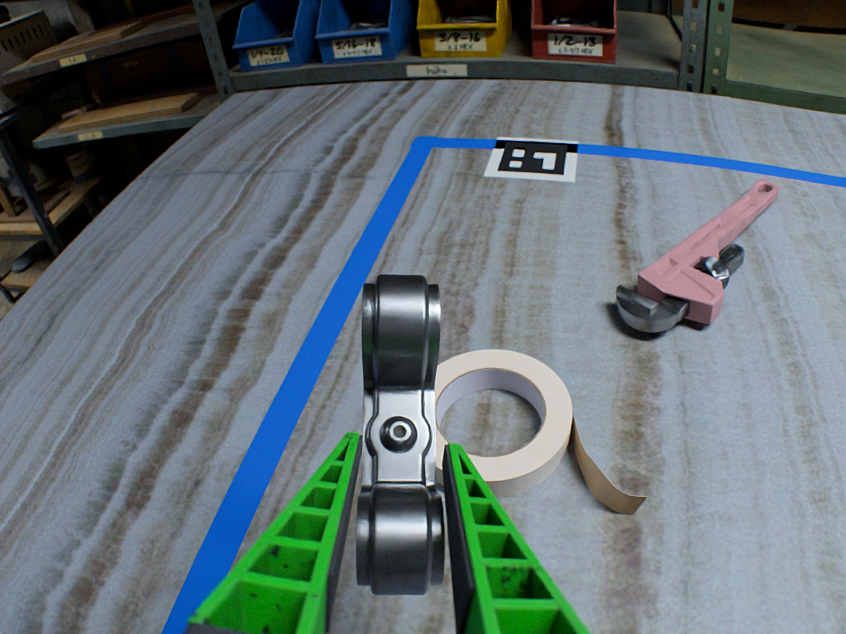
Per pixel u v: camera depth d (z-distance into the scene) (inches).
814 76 30.58
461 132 24.96
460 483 5.41
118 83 58.41
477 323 15.85
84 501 12.69
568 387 13.78
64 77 62.51
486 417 13.47
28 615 10.25
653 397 13.15
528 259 17.65
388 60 36.82
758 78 30.28
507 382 13.73
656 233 17.90
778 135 22.64
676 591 9.50
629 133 23.44
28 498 12.81
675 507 10.91
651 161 21.44
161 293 18.89
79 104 68.01
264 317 17.19
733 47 35.30
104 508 12.51
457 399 13.95
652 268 15.47
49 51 48.21
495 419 13.39
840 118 23.86
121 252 21.45
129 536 11.88
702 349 14.00
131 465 13.49
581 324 15.30
